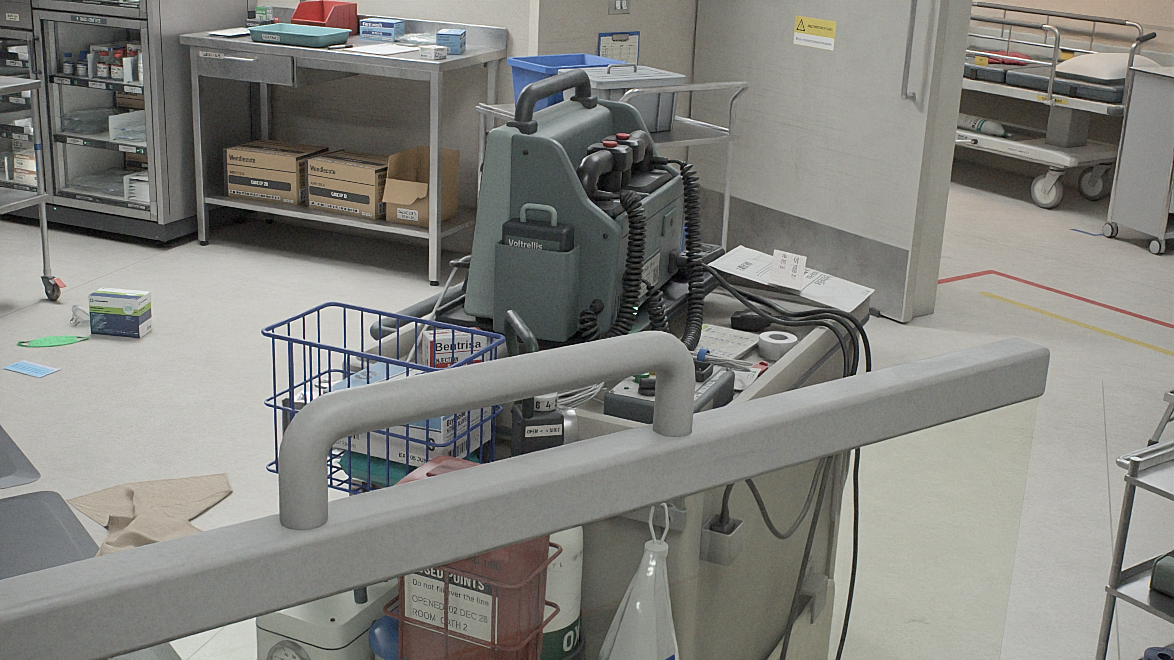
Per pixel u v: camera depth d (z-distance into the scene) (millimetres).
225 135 6625
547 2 6088
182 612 503
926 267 5850
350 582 542
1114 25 8230
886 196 5753
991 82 8041
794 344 1932
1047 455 4530
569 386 587
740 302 2180
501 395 566
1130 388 5170
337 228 6843
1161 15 7986
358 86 6586
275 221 6970
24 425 4414
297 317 1652
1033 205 8046
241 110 6703
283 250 6475
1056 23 8542
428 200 6041
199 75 6240
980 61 7979
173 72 6224
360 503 553
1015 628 3470
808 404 677
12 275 5927
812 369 1908
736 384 1796
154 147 6233
